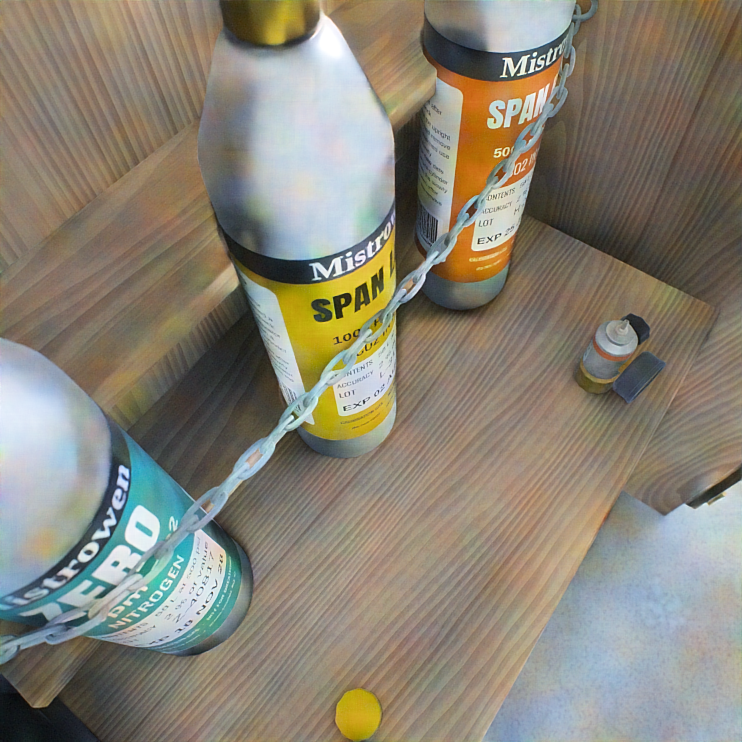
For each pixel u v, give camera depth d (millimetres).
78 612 246
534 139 384
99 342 279
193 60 330
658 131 537
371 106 250
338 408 413
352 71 237
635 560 1001
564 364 544
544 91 380
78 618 257
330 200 249
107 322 284
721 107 489
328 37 226
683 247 610
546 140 617
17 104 266
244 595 426
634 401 525
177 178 329
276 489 494
